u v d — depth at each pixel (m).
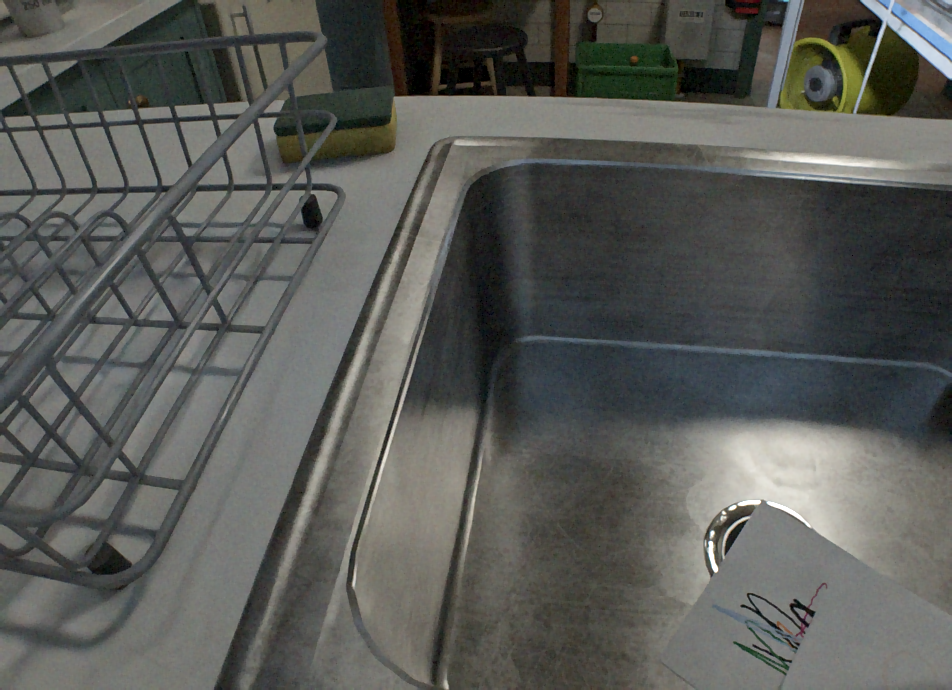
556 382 0.534
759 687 0.346
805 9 3.693
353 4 2.283
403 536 0.307
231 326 0.321
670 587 0.398
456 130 0.512
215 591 0.238
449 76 2.144
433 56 2.638
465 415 0.450
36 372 0.158
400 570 0.302
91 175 0.433
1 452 0.296
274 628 0.224
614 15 2.564
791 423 0.484
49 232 0.450
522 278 0.531
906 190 0.422
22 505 0.272
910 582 0.381
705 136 0.484
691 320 0.534
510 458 0.482
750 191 0.448
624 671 0.362
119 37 1.006
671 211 0.471
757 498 0.439
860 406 0.490
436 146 0.485
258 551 0.250
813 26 3.435
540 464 0.476
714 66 2.638
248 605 0.230
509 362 0.555
